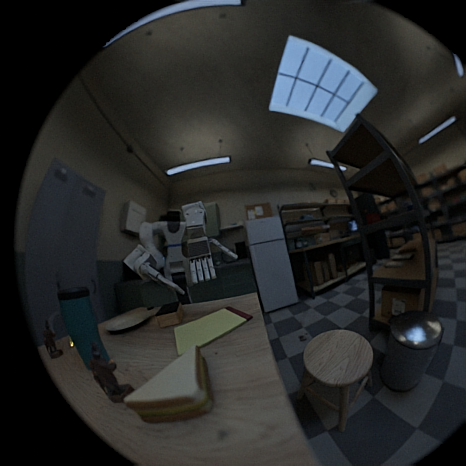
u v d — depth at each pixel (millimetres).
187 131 1032
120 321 134
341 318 952
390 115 757
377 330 571
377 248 2468
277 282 1604
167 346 128
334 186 3163
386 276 535
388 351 242
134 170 784
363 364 183
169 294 1064
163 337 155
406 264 528
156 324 207
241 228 2250
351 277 2006
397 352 184
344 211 3079
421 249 594
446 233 975
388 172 541
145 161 973
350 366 200
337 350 295
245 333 204
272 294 1559
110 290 412
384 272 603
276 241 1695
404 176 305
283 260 1676
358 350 249
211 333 195
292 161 2544
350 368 193
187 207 371
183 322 249
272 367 107
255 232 1639
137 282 615
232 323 241
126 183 692
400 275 451
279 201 2562
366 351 226
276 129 1531
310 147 2085
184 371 60
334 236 2748
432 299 332
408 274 407
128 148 500
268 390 69
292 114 1210
